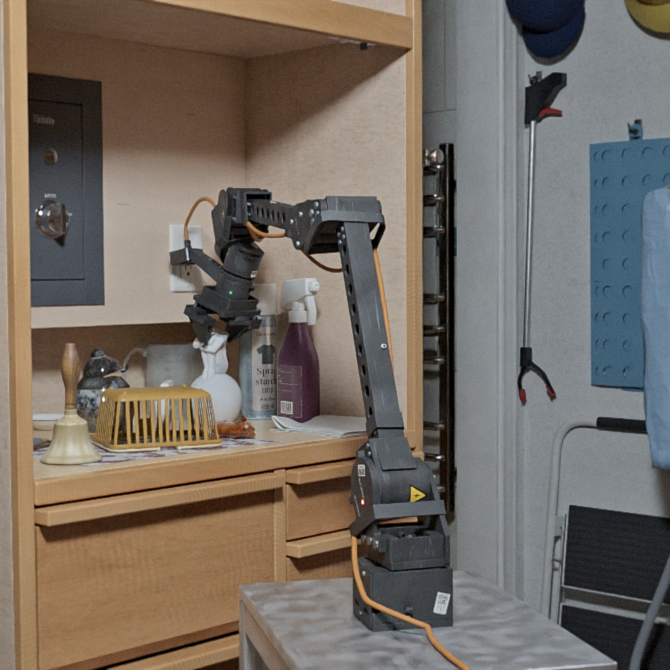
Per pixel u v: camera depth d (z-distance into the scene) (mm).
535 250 3298
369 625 1506
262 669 1709
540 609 3240
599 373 3166
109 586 1721
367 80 2201
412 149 2140
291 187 2331
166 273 2283
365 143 2209
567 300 3241
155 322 2268
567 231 3232
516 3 3136
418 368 2163
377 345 1625
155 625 1779
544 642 1452
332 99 2256
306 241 1729
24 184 1610
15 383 1612
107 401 1937
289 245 2341
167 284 2285
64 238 2123
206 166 2341
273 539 1940
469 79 3266
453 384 3411
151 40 2200
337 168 2255
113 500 1697
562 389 3261
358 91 2215
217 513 1854
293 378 2223
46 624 1652
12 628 1640
